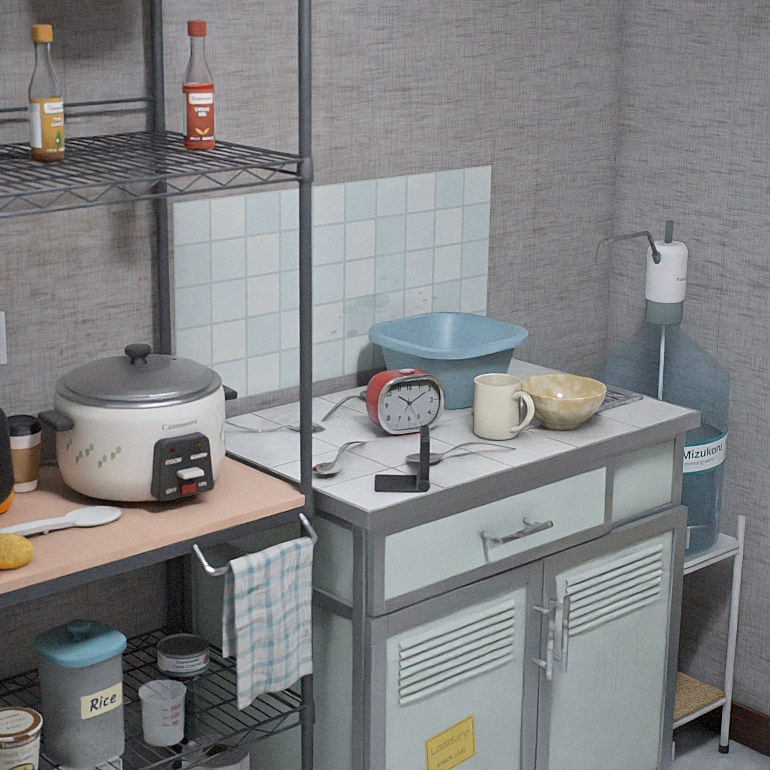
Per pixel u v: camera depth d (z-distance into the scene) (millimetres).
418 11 2915
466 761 2661
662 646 2964
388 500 2418
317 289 2899
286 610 2392
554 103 3204
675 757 3320
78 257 2555
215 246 2728
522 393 2666
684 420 2837
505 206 3175
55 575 2165
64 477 2415
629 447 2749
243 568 2320
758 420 3208
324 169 2850
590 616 2792
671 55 3210
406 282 3042
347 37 2819
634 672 2923
